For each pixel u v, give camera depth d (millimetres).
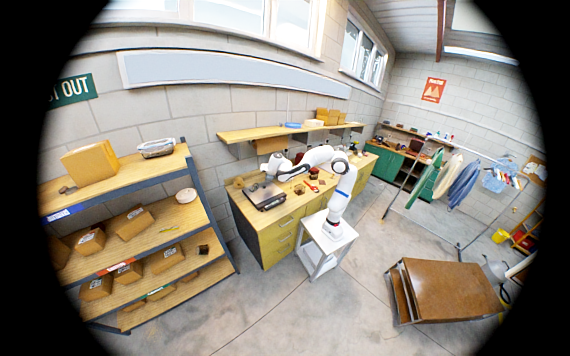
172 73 610
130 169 514
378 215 2305
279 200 1122
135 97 564
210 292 1147
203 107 868
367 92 2302
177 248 931
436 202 2729
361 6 1227
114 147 583
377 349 783
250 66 889
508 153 1474
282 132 1133
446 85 2026
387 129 3377
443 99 2176
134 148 672
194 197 970
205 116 908
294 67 1178
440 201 2773
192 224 775
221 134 977
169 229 704
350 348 818
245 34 738
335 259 1454
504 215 1686
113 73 427
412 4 975
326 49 1291
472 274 894
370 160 2181
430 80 2220
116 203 688
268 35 937
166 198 937
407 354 698
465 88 1773
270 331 936
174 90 695
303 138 1477
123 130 588
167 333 748
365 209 2430
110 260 461
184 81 678
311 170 1592
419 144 2688
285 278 1372
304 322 1016
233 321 966
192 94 779
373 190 3000
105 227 605
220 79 810
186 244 1041
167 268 826
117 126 555
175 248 927
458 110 2025
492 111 1527
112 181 419
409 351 715
